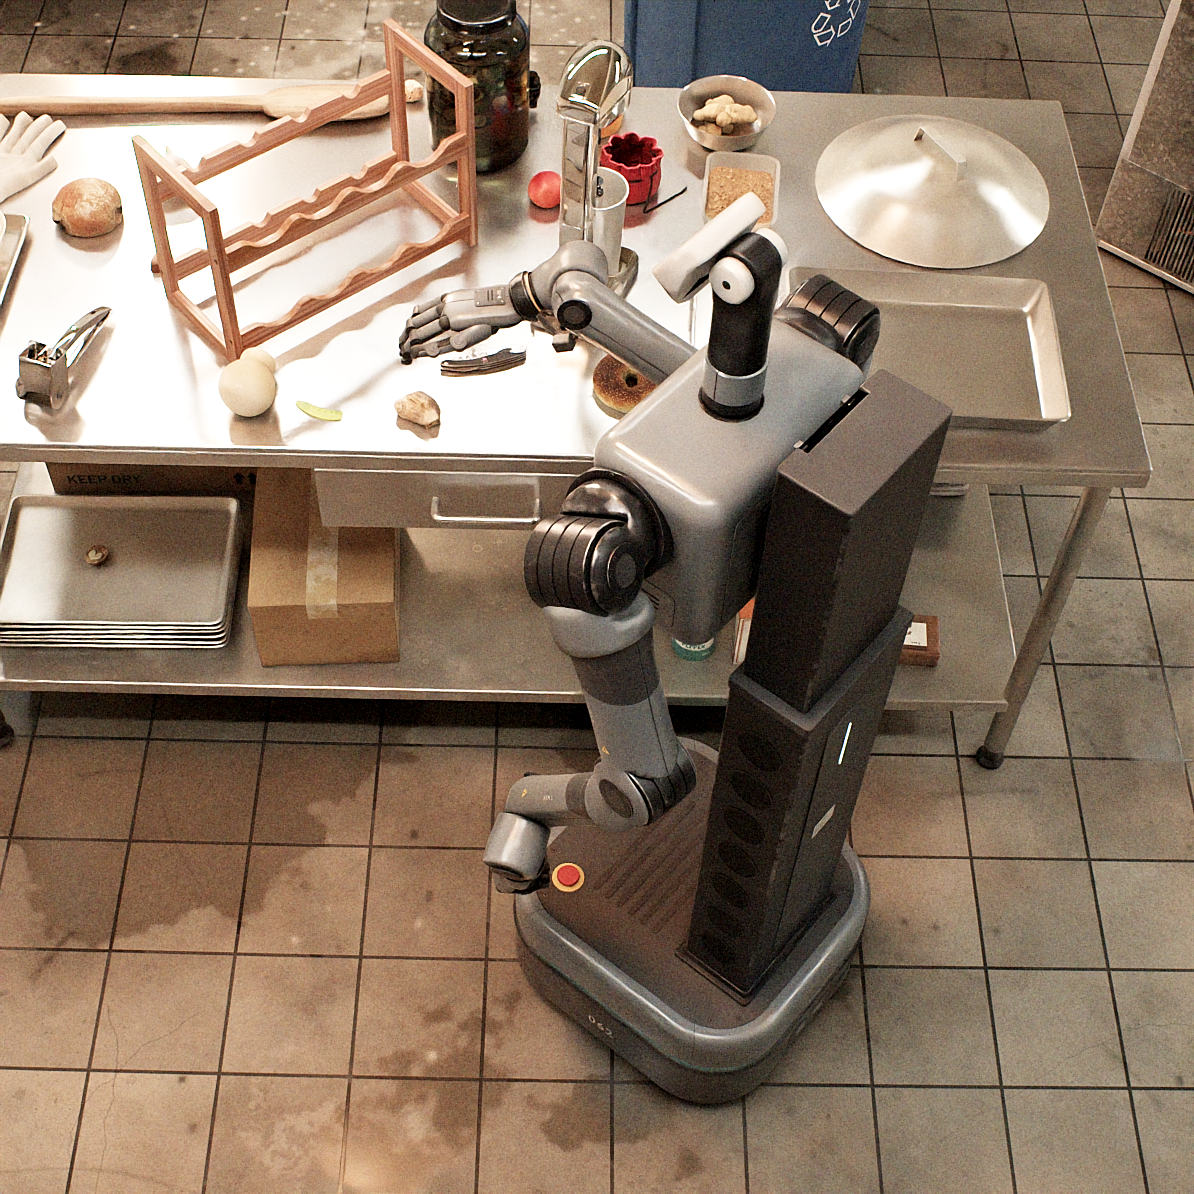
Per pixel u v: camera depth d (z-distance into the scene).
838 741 2.046
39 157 2.659
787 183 2.675
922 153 2.623
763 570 1.798
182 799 2.938
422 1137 2.603
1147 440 3.486
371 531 2.821
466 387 2.400
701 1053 2.460
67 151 2.680
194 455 2.338
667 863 2.608
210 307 2.482
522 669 2.873
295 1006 2.722
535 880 2.306
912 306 2.518
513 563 3.004
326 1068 2.663
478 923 2.816
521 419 2.367
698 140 2.692
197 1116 2.612
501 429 2.356
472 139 2.419
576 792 2.048
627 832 2.638
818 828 2.229
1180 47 3.368
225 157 2.381
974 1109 2.649
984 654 2.915
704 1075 2.512
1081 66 4.220
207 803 2.935
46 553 2.908
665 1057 2.520
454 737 3.026
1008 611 2.972
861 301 1.946
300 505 2.850
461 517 2.384
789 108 2.786
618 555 1.720
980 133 2.695
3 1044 2.671
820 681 1.893
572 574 1.710
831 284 1.956
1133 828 2.951
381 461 2.345
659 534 1.759
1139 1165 2.602
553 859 2.607
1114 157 4.015
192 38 4.195
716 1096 2.585
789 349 1.849
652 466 1.749
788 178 2.682
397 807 2.940
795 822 2.111
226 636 2.858
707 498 1.725
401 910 2.826
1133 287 3.753
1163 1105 2.659
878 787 2.987
